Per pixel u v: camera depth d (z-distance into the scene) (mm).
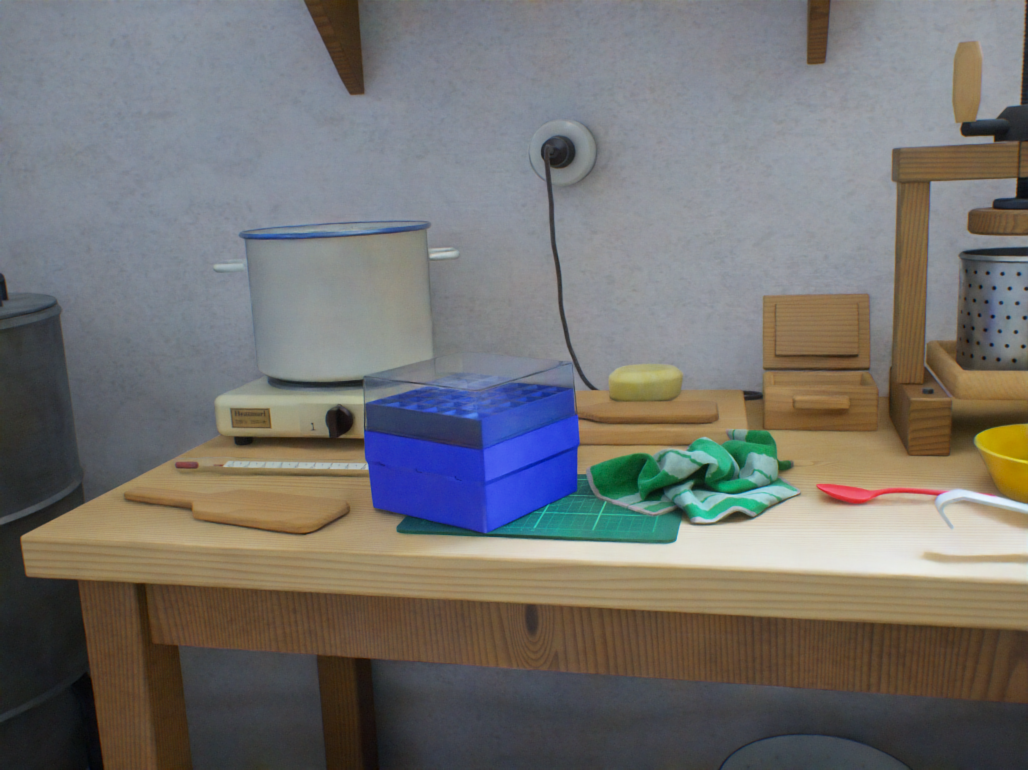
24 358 1161
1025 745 1361
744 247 1313
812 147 1270
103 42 1457
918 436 1035
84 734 1252
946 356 1084
